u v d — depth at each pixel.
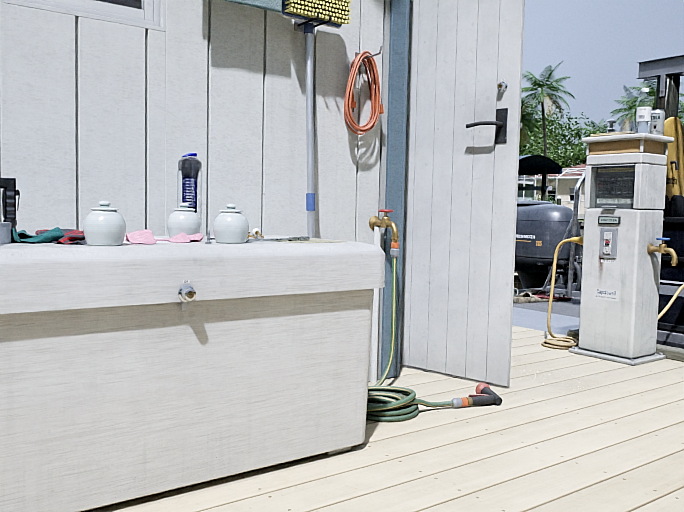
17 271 1.281
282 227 2.352
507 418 2.197
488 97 2.559
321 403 1.771
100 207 1.471
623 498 1.598
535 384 2.639
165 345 1.497
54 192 1.899
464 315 2.665
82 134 1.933
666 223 3.916
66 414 1.384
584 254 3.214
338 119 2.463
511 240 2.518
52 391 1.363
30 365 1.333
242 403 1.629
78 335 1.383
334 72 2.438
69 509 1.405
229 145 2.210
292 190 2.366
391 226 2.498
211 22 2.144
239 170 2.238
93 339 1.402
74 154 1.924
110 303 1.390
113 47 1.968
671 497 1.610
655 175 3.050
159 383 1.497
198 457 1.572
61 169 1.906
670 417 2.247
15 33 1.813
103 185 1.978
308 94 2.316
